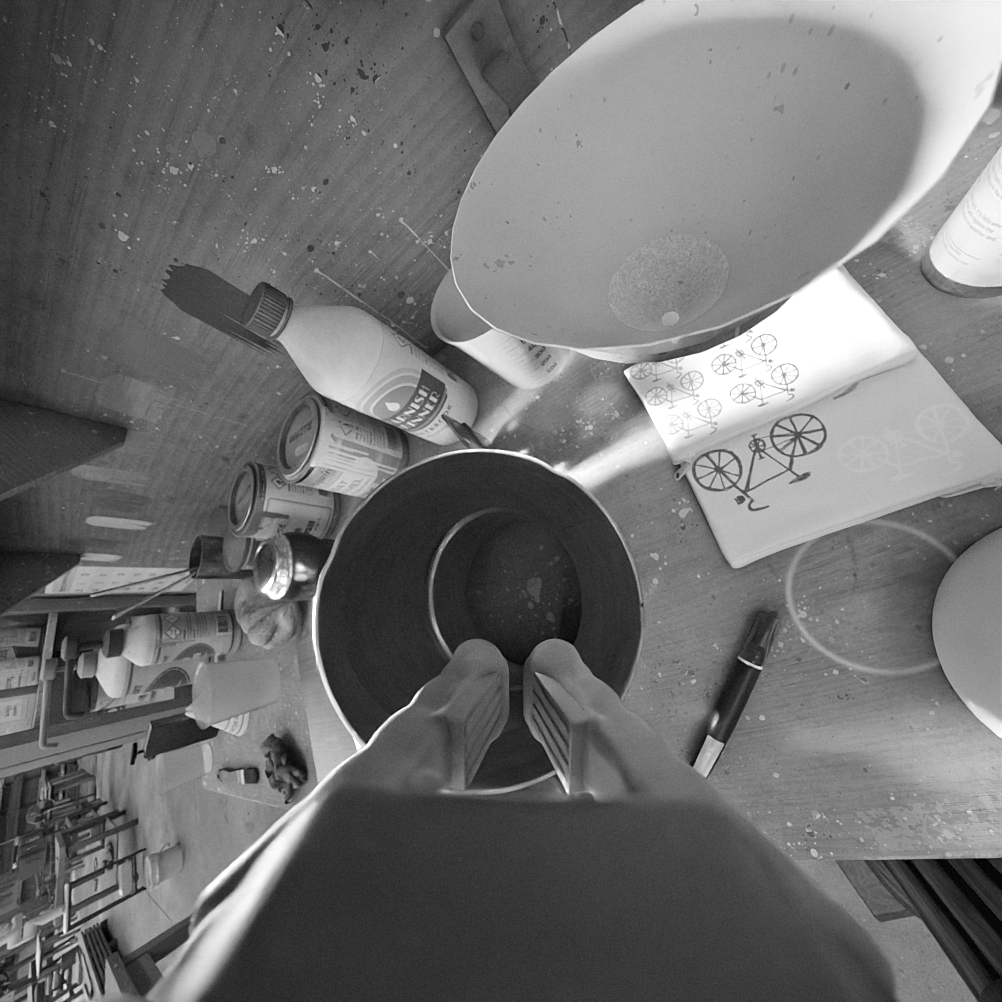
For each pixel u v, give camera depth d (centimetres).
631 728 7.5
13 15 13.0
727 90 10.0
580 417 33.3
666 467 28.1
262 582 40.4
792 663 20.9
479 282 12.6
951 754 15.7
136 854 347.7
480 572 36.7
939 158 5.2
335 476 38.4
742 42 9.0
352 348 26.0
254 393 42.6
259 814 212.0
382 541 24.0
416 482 18.1
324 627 13.5
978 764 15.0
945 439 17.5
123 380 34.0
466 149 25.1
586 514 18.3
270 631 47.9
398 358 29.5
